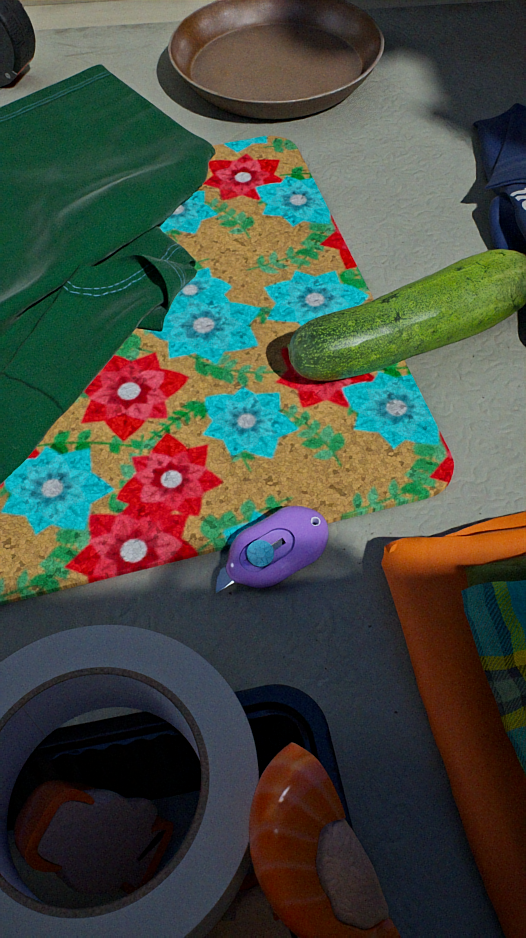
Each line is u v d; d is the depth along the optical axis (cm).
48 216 56.1
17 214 58.0
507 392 48.5
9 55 65.8
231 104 63.1
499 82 67.5
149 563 42.0
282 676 38.8
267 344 50.6
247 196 59.0
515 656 34.6
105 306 51.3
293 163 61.1
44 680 30.0
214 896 26.0
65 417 47.6
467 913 32.9
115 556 42.2
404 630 38.5
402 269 54.8
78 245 52.5
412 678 38.6
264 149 62.2
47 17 75.8
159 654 30.5
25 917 25.7
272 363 49.7
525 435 46.6
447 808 35.2
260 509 43.7
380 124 64.5
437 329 46.8
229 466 45.3
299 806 25.3
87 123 65.2
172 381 49.0
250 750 28.5
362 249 56.1
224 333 51.2
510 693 33.9
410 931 32.6
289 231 56.7
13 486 44.9
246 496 44.2
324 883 25.4
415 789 35.7
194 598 41.2
